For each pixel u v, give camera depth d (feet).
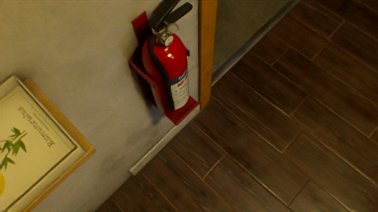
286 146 4.552
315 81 4.961
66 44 1.854
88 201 3.848
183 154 4.570
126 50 2.358
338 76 4.980
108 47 2.171
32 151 1.583
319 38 5.288
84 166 3.119
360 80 4.935
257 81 5.006
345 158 4.445
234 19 5.526
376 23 5.363
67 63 1.967
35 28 1.616
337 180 4.326
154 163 4.533
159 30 2.029
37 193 1.487
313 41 5.269
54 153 1.574
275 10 5.568
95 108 2.564
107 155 3.369
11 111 1.680
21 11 1.494
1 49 1.547
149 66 2.266
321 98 4.838
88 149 1.601
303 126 4.665
